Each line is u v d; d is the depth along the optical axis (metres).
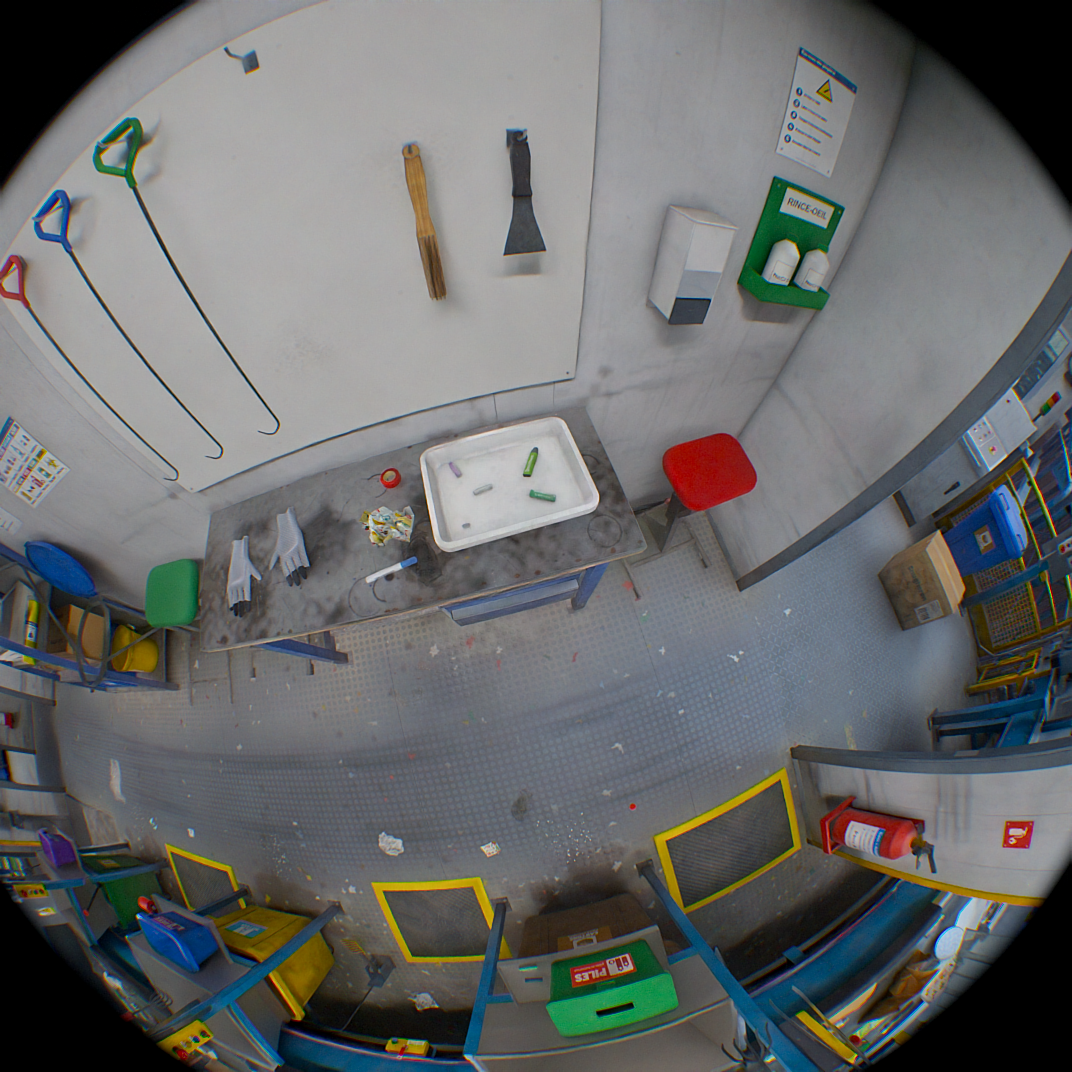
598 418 1.099
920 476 1.576
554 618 1.645
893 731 1.224
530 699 1.494
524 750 1.398
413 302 0.582
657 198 0.472
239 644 0.745
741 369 1.002
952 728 1.007
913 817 0.481
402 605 0.792
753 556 1.506
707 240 0.484
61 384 0.278
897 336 0.524
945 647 1.373
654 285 0.659
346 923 0.936
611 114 0.307
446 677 1.537
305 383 0.657
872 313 0.572
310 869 1.069
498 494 0.902
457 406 0.902
